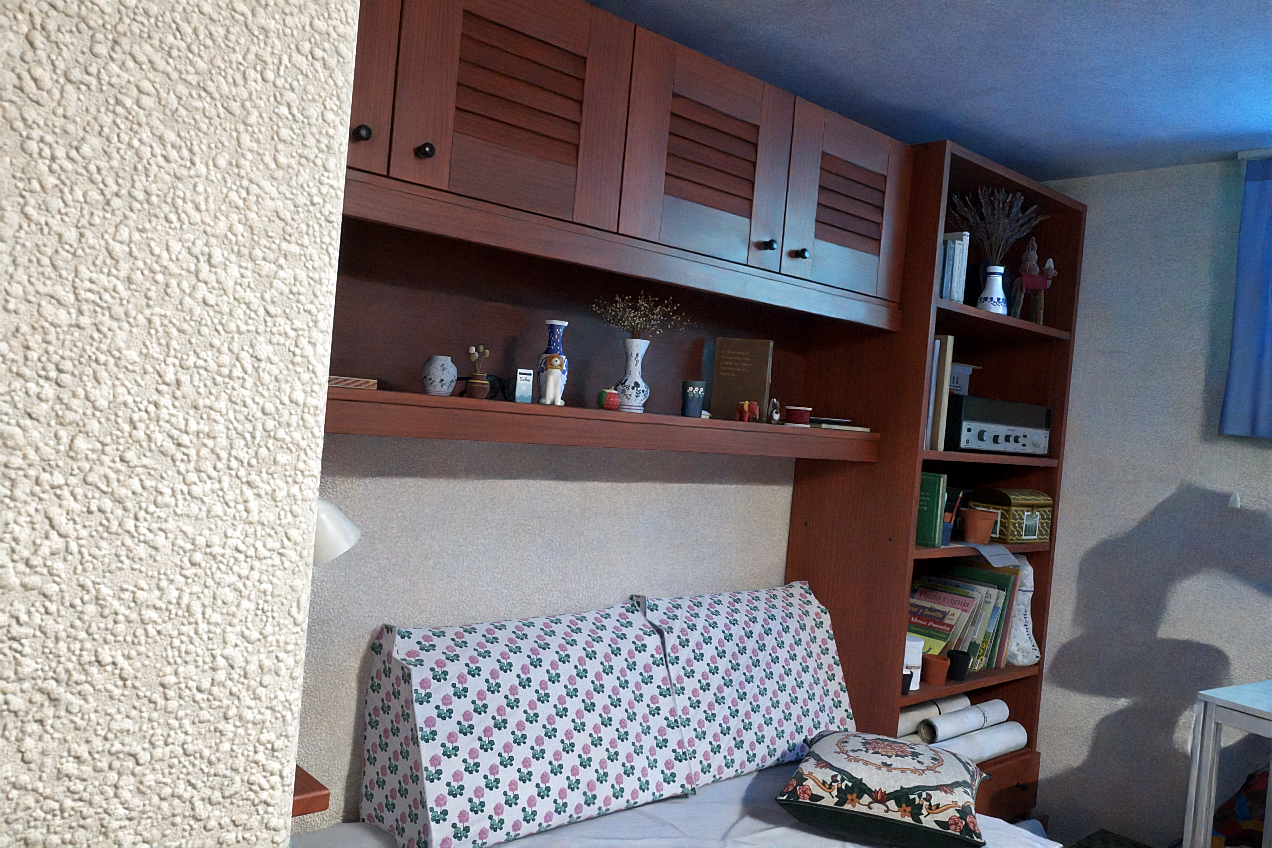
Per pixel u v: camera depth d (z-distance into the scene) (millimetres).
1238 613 2818
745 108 2223
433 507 2122
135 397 412
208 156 425
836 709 2700
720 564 2745
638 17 2235
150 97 408
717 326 2654
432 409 1775
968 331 3181
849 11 2103
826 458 2560
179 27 414
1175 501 2959
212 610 440
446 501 2143
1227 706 2087
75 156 392
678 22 2243
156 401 418
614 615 2360
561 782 2027
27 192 382
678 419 2184
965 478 3421
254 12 434
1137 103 2501
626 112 1991
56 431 394
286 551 460
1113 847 2860
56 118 386
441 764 1890
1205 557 2890
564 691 2116
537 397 2271
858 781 2097
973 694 3354
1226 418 2789
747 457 2790
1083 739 3121
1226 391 2794
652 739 2228
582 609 2422
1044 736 3213
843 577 2776
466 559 2187
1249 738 2780
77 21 389
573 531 2386
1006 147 2972
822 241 2441
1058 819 3165
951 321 2949
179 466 426
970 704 3360
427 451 2103
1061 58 2255
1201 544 2900
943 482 2755
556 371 1989
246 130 435
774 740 2492
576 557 2397
